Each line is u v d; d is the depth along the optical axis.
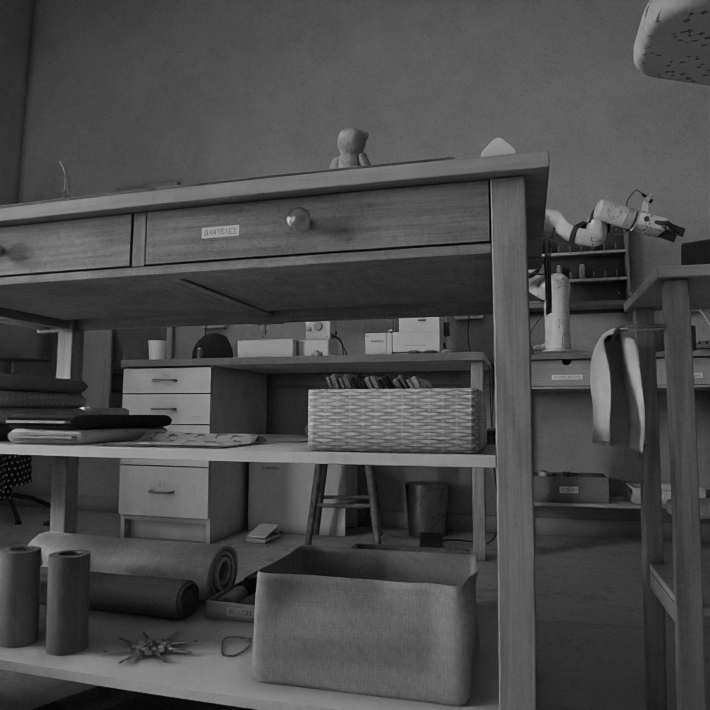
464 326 2.856
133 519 2.607
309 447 0.862
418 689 0.818
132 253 0.946
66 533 1.388
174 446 0.929
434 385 2.865
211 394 2.517
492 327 2.822
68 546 1.325
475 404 0.809
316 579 0.891
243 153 3.247
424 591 0.851
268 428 3.055
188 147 3.339
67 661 0.935
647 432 1.051
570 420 2.695
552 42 2.880
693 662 0.785
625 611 1.616
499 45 2.946
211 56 3.361
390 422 0.832
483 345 2.825
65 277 0.974
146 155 3.405
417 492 2.613
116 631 1.071
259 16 3.308
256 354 2.644
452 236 0.817
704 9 0.525
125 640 1.009
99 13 3.598
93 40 3.588
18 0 3.616
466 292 1.161
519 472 0.763
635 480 2.602
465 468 2.791
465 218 0.815
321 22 3.207
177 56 3.420
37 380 1.159
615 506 2.356
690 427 0.815
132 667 0.918
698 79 0.639
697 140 2.671
